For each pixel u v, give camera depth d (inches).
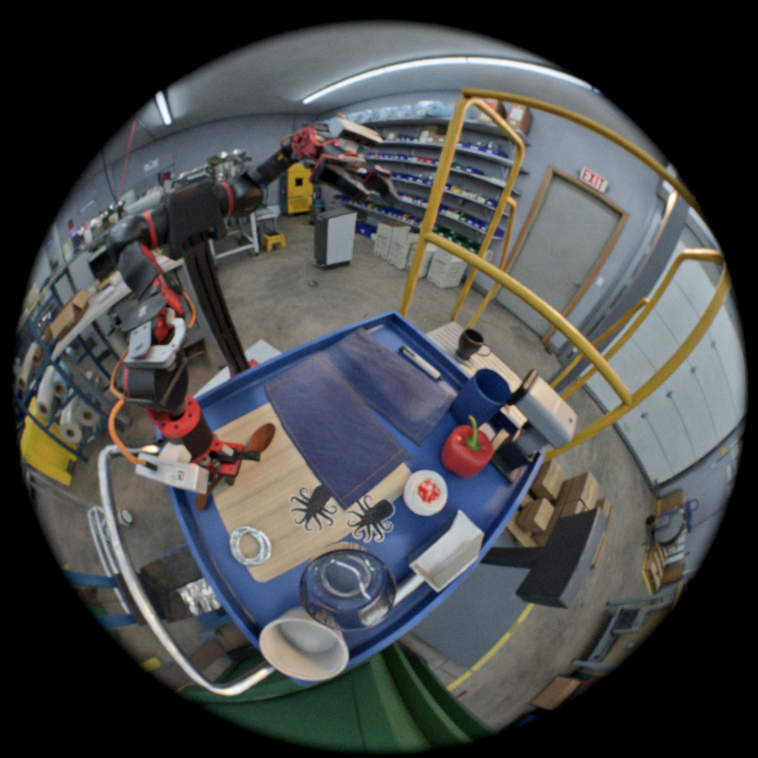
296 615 5.91
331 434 13.62
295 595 7.74
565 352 82.17
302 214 171.39
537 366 79.80
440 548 10.04
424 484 10.89
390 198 10.26
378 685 6.41
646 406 50.59
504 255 29.52
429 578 8.69
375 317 19.84
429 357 19.55
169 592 11.07
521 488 12.38
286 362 16.10
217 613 17.95
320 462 12.44
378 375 17.18
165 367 4.74
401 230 100.78
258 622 6.05
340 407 14.87
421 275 103.98
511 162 47.62
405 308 23.36
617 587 22.12
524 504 40.46
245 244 111.84
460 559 9.34
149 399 4.70
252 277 85.29
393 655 16.78
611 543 35.06
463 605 27.83
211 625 15.33
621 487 49.15
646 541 30.49
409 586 8.23
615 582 24.06
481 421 14.41
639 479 51.91
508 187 16.36
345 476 12.21
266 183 13.18
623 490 48.28
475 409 13.73
